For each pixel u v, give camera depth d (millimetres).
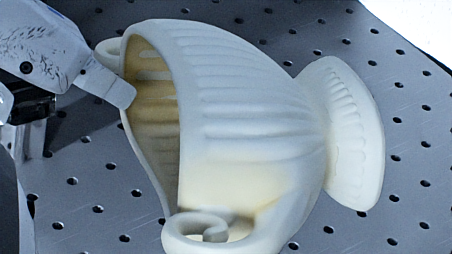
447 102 1683
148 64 907
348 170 772
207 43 816
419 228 1497
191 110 723
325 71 825
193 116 717
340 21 1782
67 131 1529
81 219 1425
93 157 1502
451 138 1629
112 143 1525
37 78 814
